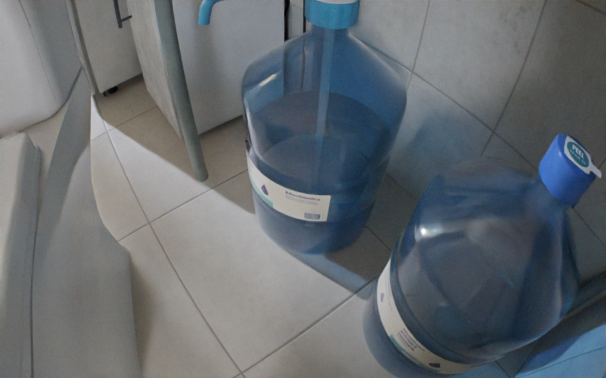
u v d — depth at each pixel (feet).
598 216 1.307
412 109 2.261
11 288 0.671
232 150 2.963
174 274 2.256
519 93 1.506
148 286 2.187
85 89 1.589
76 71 1.462
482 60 1.607
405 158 2.568
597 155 1.200
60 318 0.942
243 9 2.349
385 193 2.731
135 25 2.531
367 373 1.896
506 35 1.384
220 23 2.321
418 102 2.183
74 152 1.402
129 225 2.472
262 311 2.133
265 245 2.424
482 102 1.755
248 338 2.019
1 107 1.080
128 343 1.831
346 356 1.965
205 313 2.103
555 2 1.026
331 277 2.291
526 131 1.579
